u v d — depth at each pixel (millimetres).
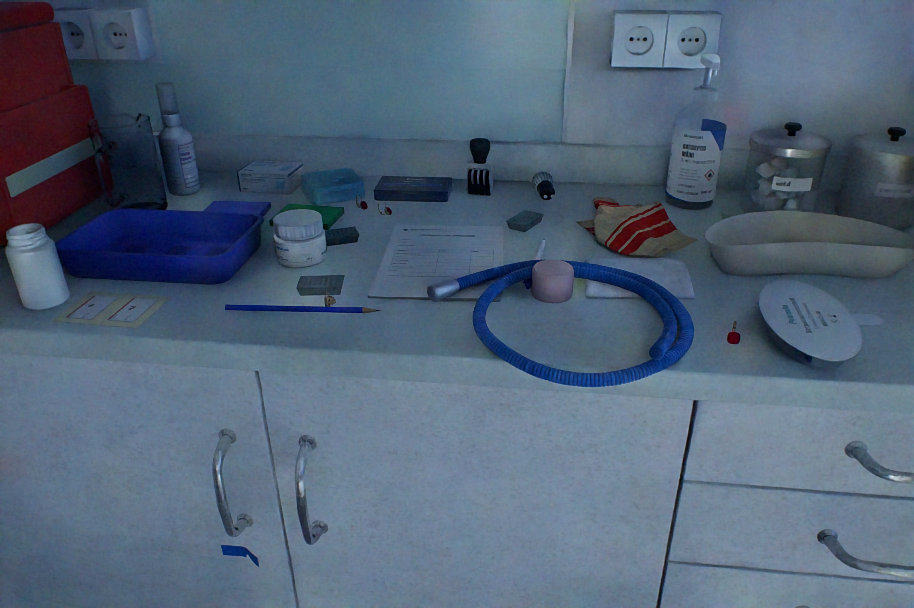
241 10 1091
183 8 1101
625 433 730
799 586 800
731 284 821
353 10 1071
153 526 889
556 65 1072
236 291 815
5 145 867
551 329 734
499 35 1062
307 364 714
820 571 786
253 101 1157
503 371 688
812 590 800
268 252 910
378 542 851
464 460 774
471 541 831
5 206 875
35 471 869
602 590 842
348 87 1127
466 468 779
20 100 942
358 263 879
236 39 1113
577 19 1040
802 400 662
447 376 699
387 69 1106
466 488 793
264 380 757
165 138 1057
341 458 795
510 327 739
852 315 713
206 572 917
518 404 730
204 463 826
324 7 1074
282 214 875
